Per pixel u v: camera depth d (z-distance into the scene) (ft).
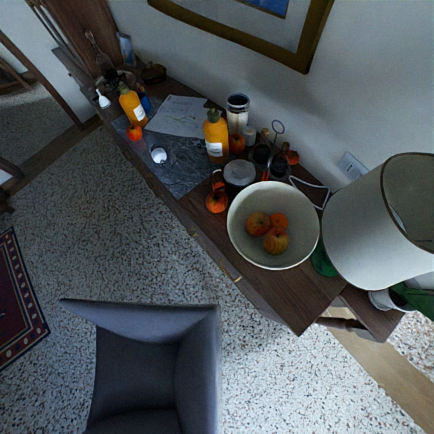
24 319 4.563
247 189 1.940
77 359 4.166
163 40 2.657
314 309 1.828
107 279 4.879
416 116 1.092
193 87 3.096
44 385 3.995
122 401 2.557
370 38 1.046
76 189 5.967
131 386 2.597
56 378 4.027
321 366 3.809
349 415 3.426
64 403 3.841
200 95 3.012
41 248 5.323
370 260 0.954
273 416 3.518
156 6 2.152
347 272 1.150
